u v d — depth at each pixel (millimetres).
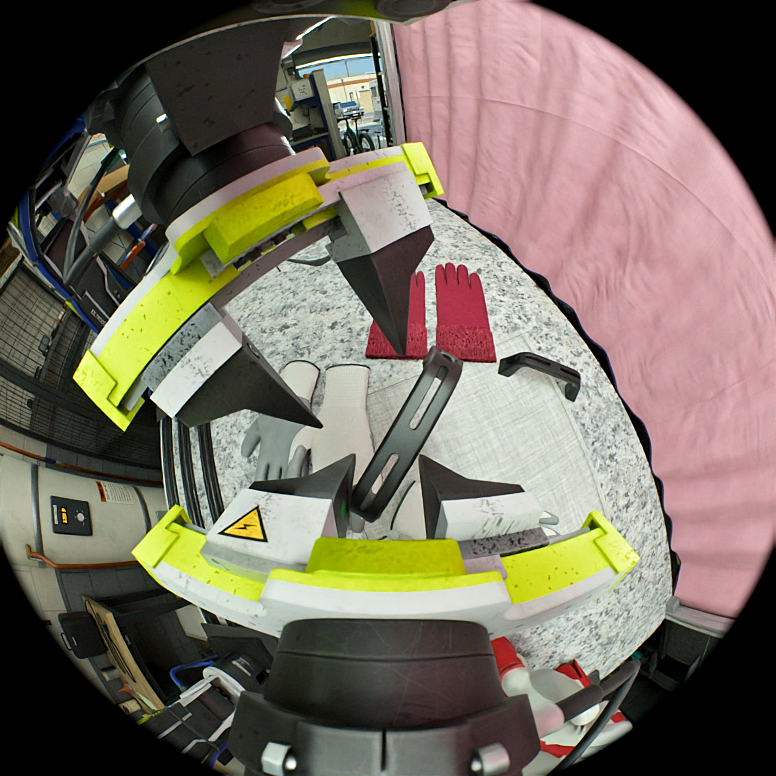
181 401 58
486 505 70
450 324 352
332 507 75
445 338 342
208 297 61
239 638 184
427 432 119
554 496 252
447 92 211
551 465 268
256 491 74
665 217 86
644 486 218
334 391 326
